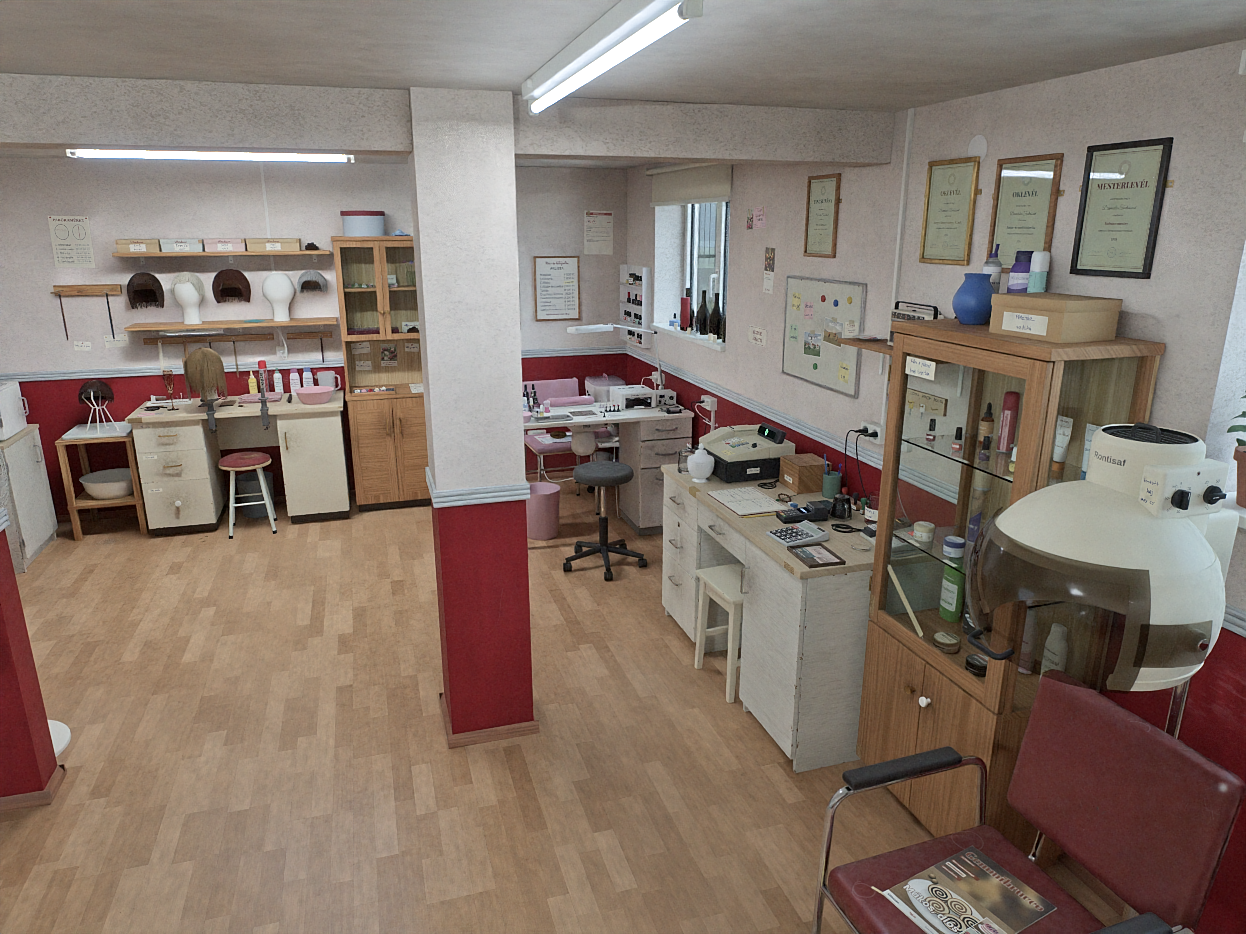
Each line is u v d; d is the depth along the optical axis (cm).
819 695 281.6
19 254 488.6
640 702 330.8
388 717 320.6
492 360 270.1
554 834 258.7
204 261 518.5
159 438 488.7
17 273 490.8
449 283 259.7
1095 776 173.8
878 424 318.4
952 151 268.3
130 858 248.5
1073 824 177.9
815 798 275.0
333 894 235.3
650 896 234.7
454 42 183.5
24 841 255.2
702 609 346.5
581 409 501.9
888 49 190.8
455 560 284.6
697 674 351.4
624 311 599.8
